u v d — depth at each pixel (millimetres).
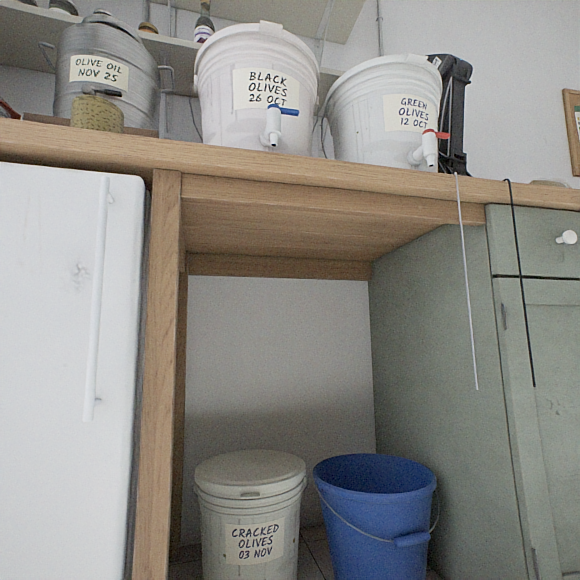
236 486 768
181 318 1055
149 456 524
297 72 699
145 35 1011
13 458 469
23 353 489
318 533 1083
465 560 800
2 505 460
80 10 1199
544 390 718
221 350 1142
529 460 675
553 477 691
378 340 1203
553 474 692
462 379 815
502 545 706
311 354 1214
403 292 1061
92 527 479
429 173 694
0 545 454
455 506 830
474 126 1557
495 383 724
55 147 530
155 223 578
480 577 759
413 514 763
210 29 1139
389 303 1138
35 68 1119
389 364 1130
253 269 1154
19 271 503
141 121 809
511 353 703
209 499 794
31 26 980
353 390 1231
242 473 834
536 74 1700
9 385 480
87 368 468
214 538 786
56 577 462
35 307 501
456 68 901
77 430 491
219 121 680
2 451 467
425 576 812
